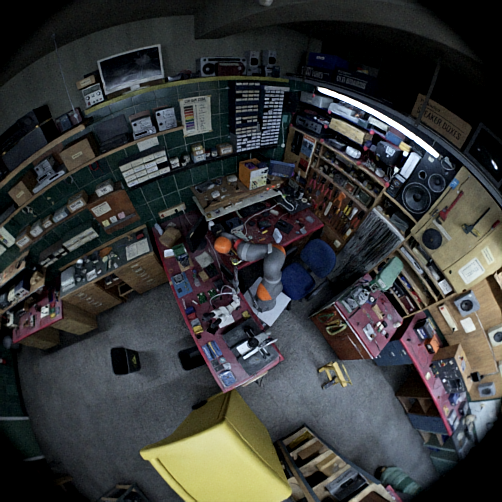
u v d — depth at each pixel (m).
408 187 1.061
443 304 1.123
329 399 1.616
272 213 2.314
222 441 0.617
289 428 1.422
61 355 1.623
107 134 1.033
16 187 0.594
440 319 1.179
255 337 1.163
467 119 0.303
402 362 1.311
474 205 0.526
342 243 2.064
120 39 0.474
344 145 1.521
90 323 1.897
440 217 0.833
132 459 0.932
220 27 0.516
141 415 1.409
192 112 1.319
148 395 1.599
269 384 1.795
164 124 1.104
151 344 2.016
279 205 2.405
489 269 0.469
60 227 1.309
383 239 1.474
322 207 2.137
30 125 0.409
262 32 0.835
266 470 0.499
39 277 1.232
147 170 1.411
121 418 1.314
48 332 1.583
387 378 1.650
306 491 0.386
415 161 0.895
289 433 1.378
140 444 1.128
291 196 2.326
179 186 1.921
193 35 0.705
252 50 0.990
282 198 2.320
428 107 0.509
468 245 0.647
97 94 0.619
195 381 1.789
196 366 1.753
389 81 0.809
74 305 1.713
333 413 1.486
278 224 2.207
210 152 1.778
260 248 1.188
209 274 1.749
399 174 1.082
